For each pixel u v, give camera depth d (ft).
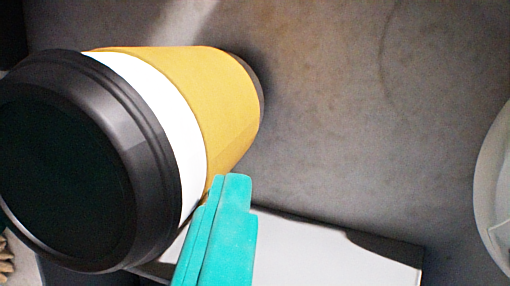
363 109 0.574
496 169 0.469
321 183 0.653
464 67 0.502
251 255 0.314
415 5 0.493
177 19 0.621
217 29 0.603
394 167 0.594
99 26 0.681
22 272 1.152
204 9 0.597
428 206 0.601
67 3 0.685
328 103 0.589
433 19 0.492
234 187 0.391
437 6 0.485
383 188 0.616
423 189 0.592
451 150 0.553
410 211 0.616
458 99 0.521
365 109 0.573
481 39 0.482
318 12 0.539
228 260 0.305
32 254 1.088
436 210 0.599
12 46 0.711
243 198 0.384
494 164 0.468
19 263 1.136
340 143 0.610
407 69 0.528
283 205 0.701
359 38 0.534
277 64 0.592
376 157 0.598
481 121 0.522
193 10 0.604
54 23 0.714
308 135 0.624
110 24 0.671
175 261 0.578
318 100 0.593
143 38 0.659
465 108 0.523
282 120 0.629
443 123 0.541
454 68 0.507
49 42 0.738
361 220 0.655
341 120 0.593
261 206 0.716
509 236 0.493
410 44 0.514
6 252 1.118
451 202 0.585
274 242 0.626
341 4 0.524
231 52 0.611
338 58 0.555
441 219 0.603
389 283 0.556
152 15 0.634
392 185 0.608
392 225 0.638
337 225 0.673
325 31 0.546
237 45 0.603
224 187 0.390
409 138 0.567
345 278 0.561
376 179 0.614
